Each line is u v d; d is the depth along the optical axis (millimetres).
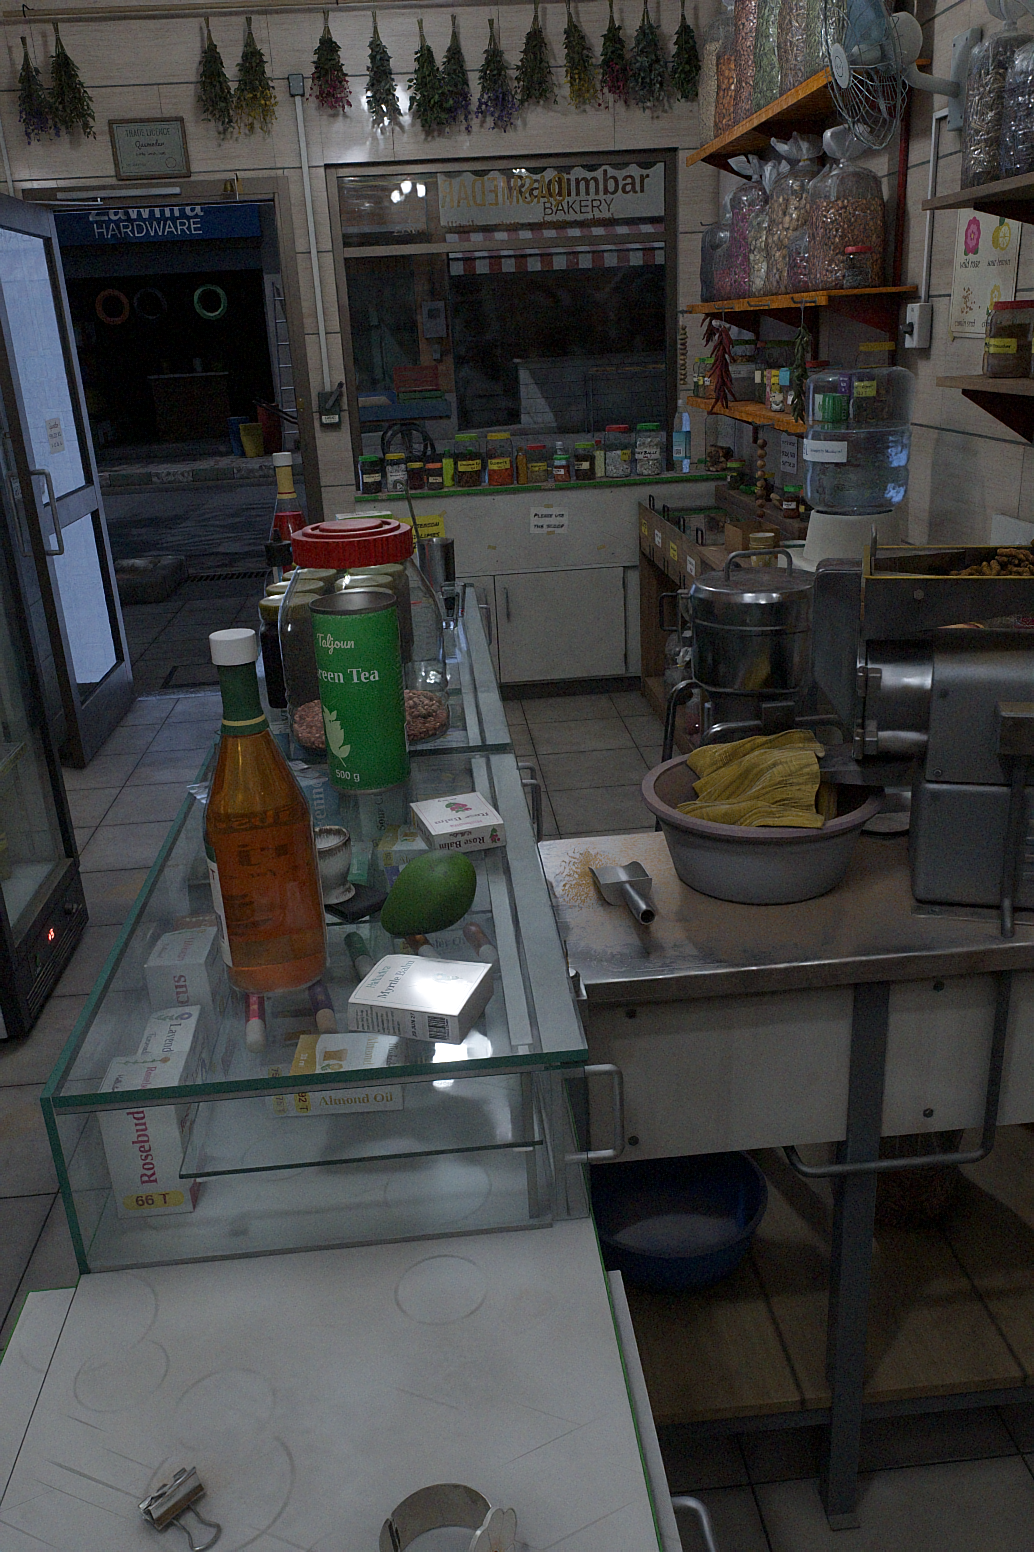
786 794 1457
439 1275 890
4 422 4728
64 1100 855
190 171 4975
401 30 4864
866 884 1502
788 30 3404
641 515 5034
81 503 5075
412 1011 887
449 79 4789
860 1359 1576
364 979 932
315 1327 849
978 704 1333
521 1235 925
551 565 5173
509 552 5139
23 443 4398
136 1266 912
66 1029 2988
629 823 4025
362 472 5019
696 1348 1685
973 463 2974
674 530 4386
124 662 5573
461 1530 700
